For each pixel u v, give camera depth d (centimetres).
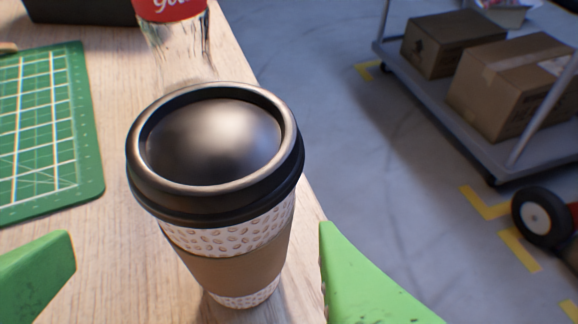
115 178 25.8
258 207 11.7
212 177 11.8
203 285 17.0
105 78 34.0
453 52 157.2
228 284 15.9
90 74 34.4
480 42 158.0
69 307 19.6
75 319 19.2
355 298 6.6
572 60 96.5
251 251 14.0
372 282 7.1
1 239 22.5
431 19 166.4
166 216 11.7
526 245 124.6
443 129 164.3
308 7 247.3
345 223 130.3
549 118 139.0
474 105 139.6
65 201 24.0
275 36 220.7
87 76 33.7
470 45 157.4
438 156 152.9
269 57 204.7
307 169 147.8
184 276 20.8
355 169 147.9
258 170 11.6
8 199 24.1
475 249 123.5
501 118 129.7
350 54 207.1
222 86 14.7
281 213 13.6
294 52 208.4
